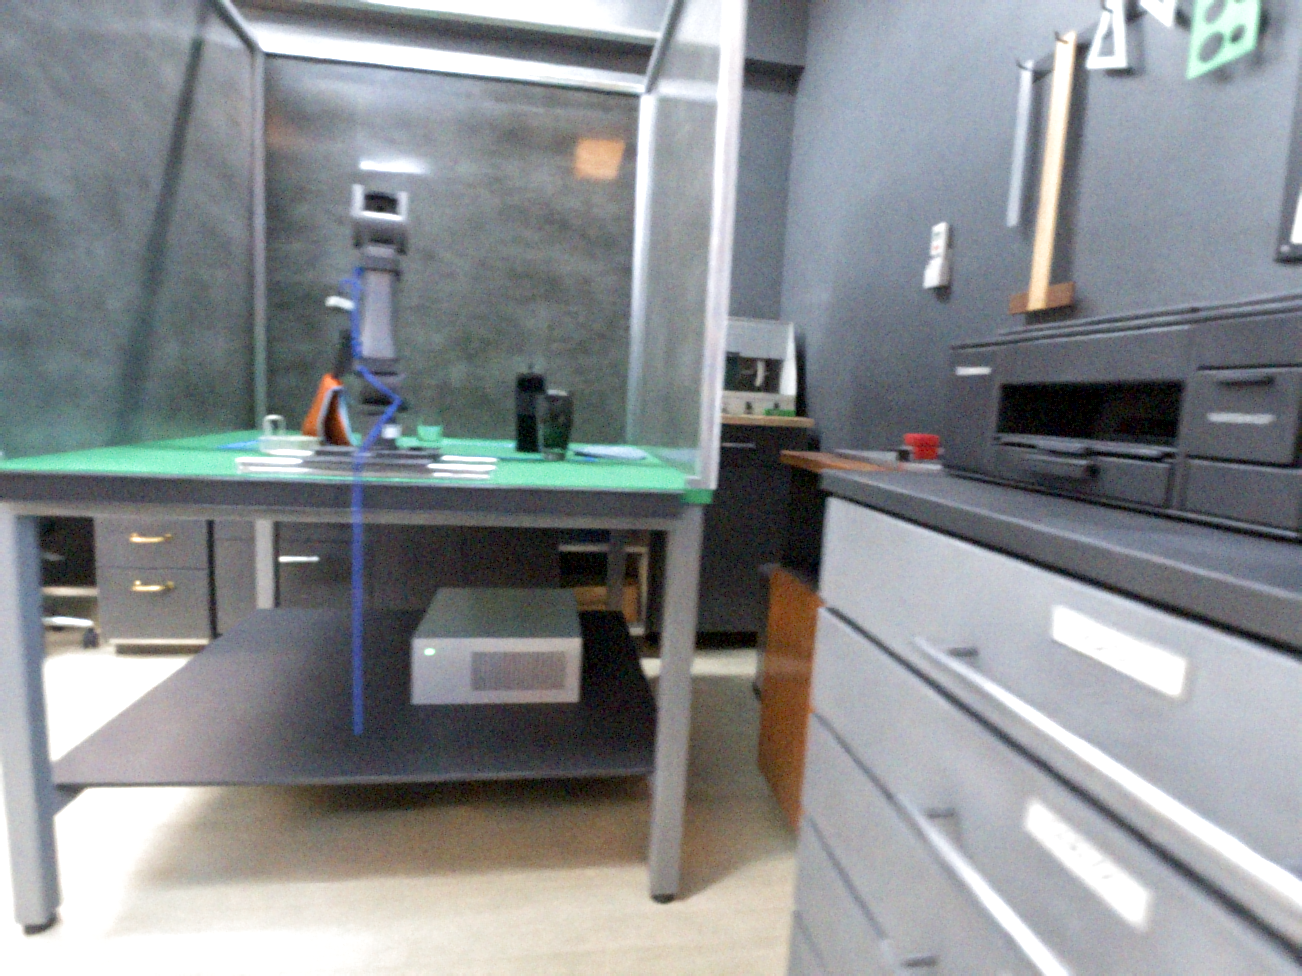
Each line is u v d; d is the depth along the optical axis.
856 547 0.745
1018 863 0.479
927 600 0.606
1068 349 0.641
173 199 1.434
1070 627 0.439
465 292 1.963
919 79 1.804
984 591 0.528
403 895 1.169
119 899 1.114
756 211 2.762
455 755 1.206
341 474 1.013
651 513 1.052
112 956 1.001
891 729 0.658
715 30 1.162
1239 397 0.475
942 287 1.676
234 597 2.082
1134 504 0.564
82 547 2.523
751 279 2.794
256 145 1.816
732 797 1.522
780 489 2.391
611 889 1.213
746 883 1.245
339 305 1.275
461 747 1.234
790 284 2.722
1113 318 0.651
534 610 1.597
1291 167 0.868
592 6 2.479
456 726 1.311
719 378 1.069
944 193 1.678
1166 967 0.361
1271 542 0.449
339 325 1.923
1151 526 0.495
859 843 0.712
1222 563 0.369
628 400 2.054
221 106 1.624
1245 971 0.320
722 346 1.064
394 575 2.150
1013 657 0.493
